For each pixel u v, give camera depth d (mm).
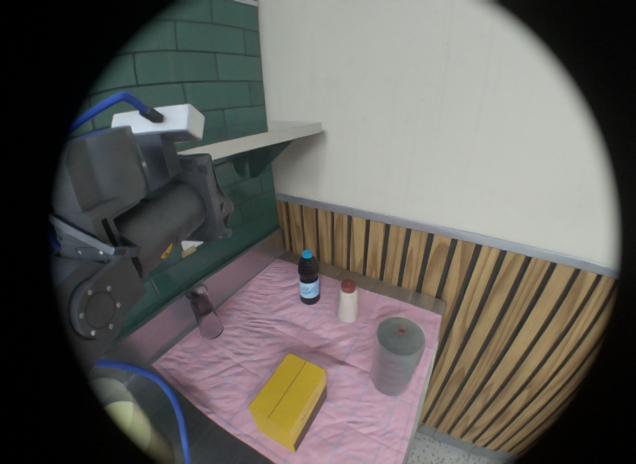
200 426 421
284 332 621
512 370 735
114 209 154
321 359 546
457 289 692
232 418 439
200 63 504
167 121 200
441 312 677
